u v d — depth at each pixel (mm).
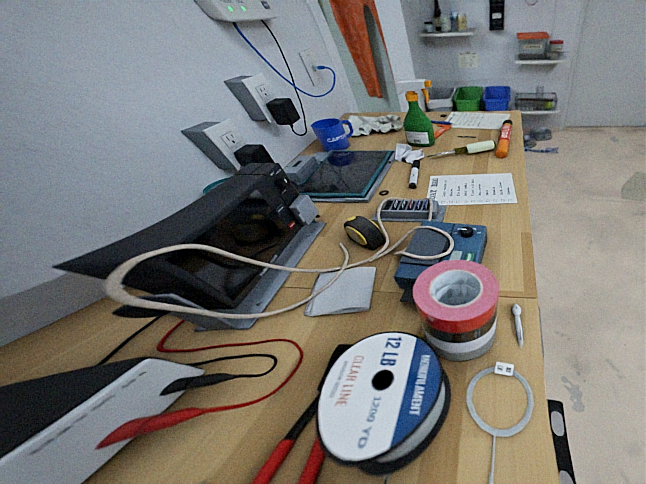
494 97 2682
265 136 818
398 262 572
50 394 368
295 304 496
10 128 500
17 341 515
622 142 2670
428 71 2539
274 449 359
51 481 368
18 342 514
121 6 605
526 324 461
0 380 480
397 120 1115
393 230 645
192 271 394
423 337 452
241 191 464
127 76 579
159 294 394
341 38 2446
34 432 350
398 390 315
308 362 430
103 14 586
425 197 736
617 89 2653
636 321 1329
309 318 485
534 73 2536
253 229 479
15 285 506
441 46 2434
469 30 2220
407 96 840
